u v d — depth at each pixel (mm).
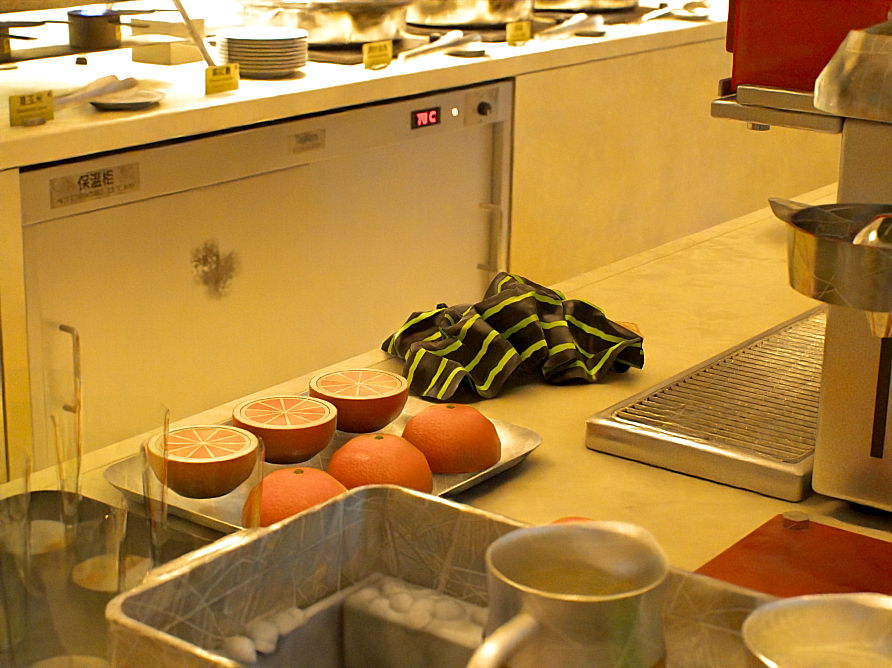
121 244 2931
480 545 807
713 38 4509
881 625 632
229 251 3155
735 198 4787
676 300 1620
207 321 3142
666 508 1127
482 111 3697
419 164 3616
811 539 1037
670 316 1567
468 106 3674
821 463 1108
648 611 643
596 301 1610
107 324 2939
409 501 827
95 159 2843
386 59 3513
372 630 809
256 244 3212
